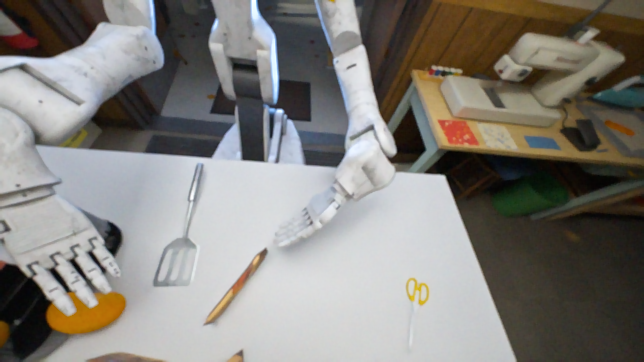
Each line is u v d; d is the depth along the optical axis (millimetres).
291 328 458
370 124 455
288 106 1927
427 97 992
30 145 272
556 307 1314
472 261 594
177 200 571
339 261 545
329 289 508
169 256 499
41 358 387
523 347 1176
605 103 1172
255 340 440
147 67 488
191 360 411
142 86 1470
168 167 618
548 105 923
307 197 629
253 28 610
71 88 319
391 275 545
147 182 586
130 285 460
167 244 512
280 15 2841
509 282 1356
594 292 1399
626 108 1174
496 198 1628
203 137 1623
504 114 910
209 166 639
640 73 1176
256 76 764
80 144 1388
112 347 406
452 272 570
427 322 500
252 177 639
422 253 587
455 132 886
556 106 927
